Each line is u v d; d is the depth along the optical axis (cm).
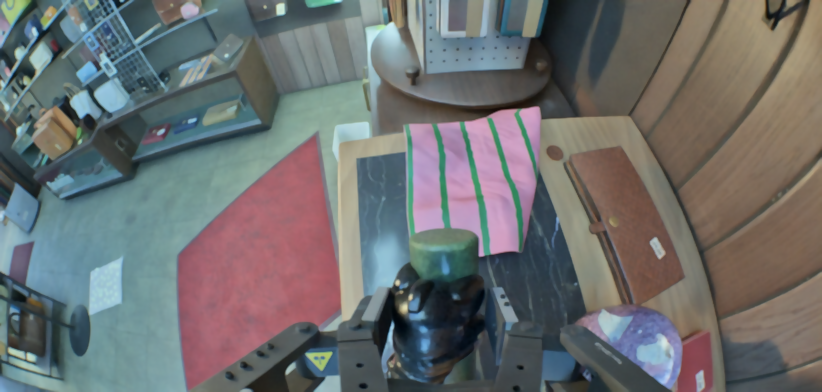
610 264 25.7
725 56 16.1
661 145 31.5
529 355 7.1
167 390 88.7
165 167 158.3
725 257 20.1
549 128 36.1
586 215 29.4
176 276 119.2
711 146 21.9
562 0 45.9
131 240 131.4
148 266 122.3
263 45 145.7
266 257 122.3
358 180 33.7
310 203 135.0
